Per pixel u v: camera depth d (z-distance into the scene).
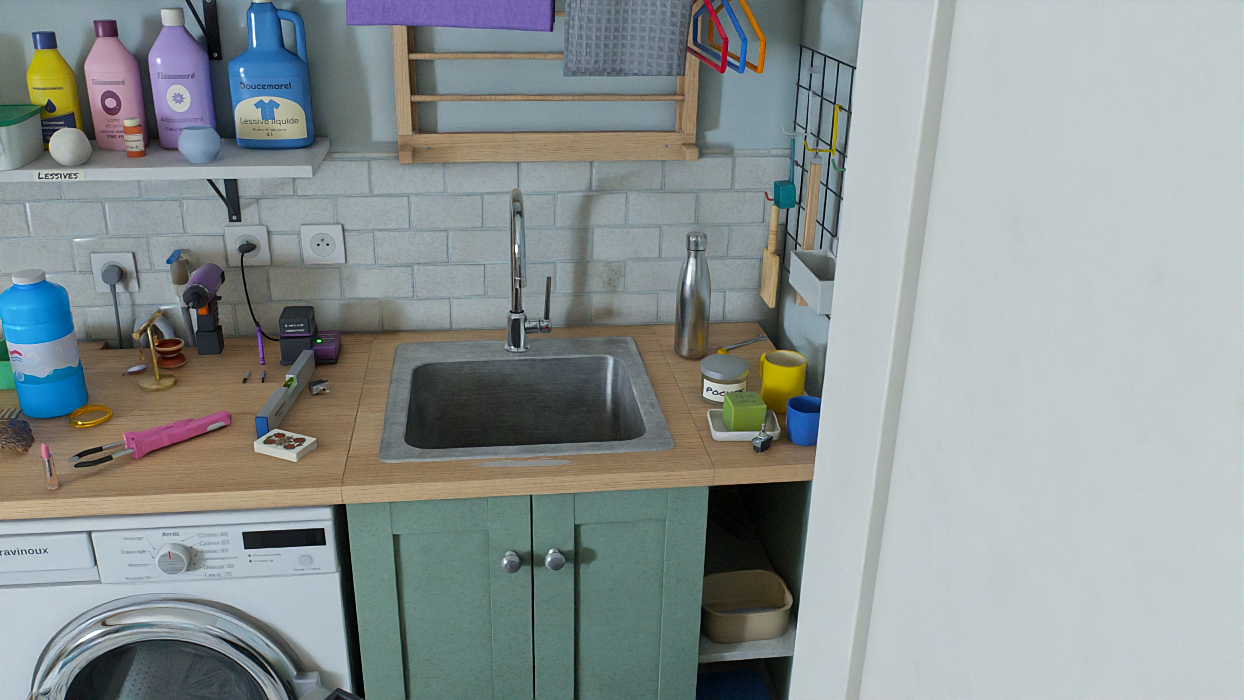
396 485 1.644
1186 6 0.253
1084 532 0.305
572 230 2.194
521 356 2.115
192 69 1.871
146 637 1.663
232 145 1.965
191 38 1.871
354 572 1.719
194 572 1.675
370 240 2.143
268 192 2.078
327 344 2.055
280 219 2.102
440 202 2.133
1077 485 0.308
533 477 1.672
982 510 0.369
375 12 1.666
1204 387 0.251
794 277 1.869
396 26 1.947
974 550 0.376
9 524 1.602
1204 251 0.250
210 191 2.062
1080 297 0.304
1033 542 0.334
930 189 0.402
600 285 2.250
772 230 2.125
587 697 1.897
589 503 1.728
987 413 0.363
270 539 1.668
